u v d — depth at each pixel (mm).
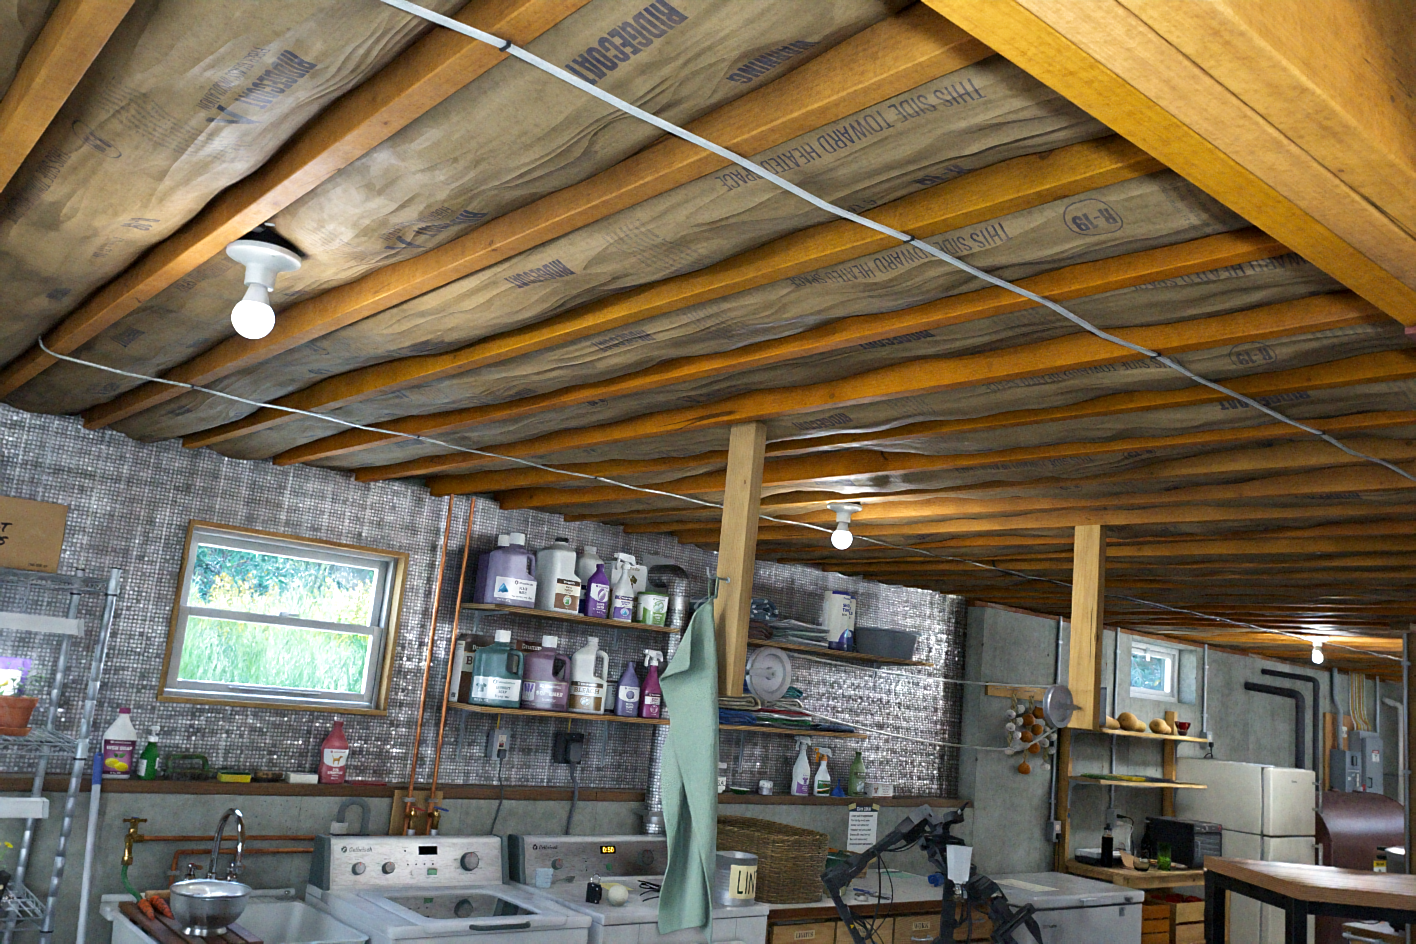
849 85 1186
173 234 1943
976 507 3630
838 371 2310
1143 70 661
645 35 1154
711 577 2672
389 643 4356
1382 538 3573
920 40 1119
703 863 2501
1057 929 5604
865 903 4712
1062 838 6643
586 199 1549
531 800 4543
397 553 4379
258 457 3957
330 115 1467
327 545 4213
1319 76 668
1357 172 754
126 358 2796
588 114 1300
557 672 4792
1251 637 7174
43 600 3627
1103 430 2445
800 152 1367
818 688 5733
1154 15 610
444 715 4295
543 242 1694
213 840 3698
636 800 4870
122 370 2889
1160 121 717
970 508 3647
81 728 3154
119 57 1340
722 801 5162
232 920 3221
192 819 3750
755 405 2632
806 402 2504
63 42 1247
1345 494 2894
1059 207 1441
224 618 4022
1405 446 2431
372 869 3876
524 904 3826
